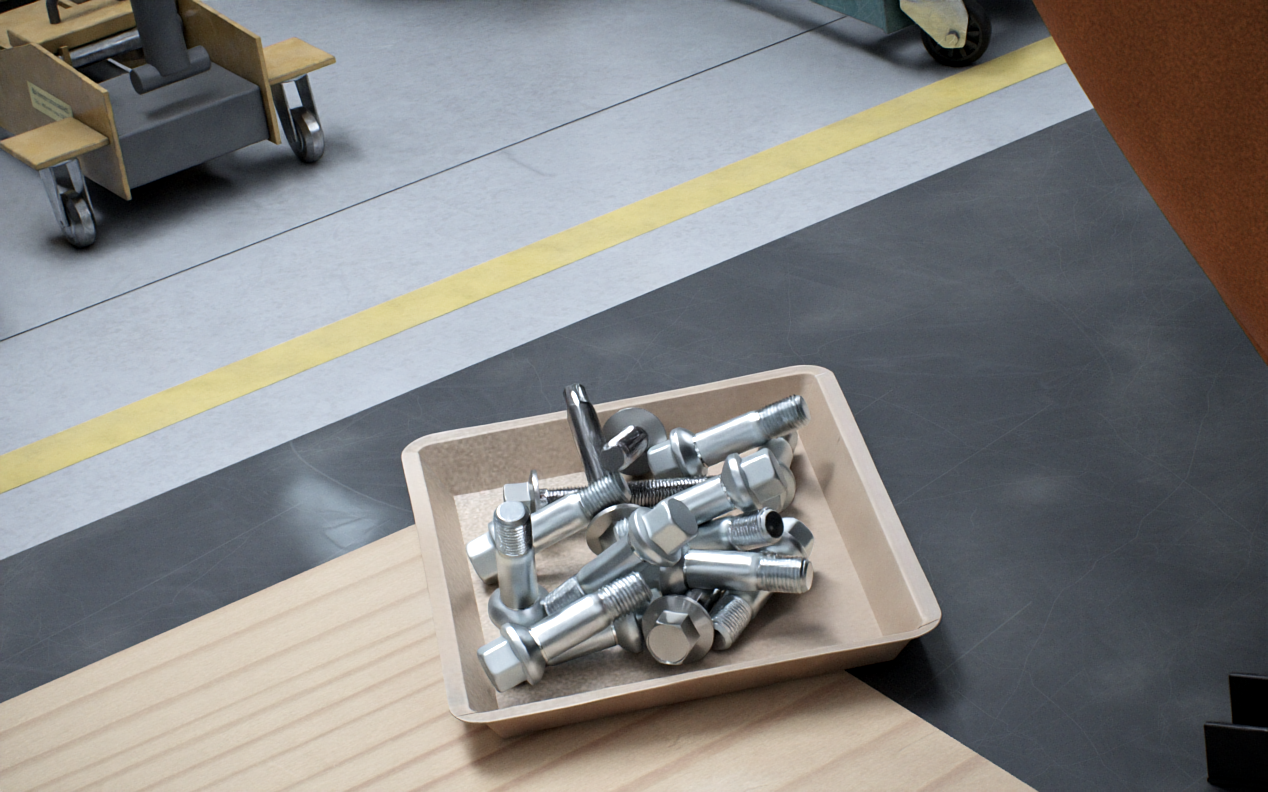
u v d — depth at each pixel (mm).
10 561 1460
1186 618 1295
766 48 3934
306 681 1338
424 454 1450
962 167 1675
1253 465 1387
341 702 1321
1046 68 3769
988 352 1504
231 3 4297
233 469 1505
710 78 3875
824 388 1448
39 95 3787
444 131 3847
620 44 4001
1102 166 1654
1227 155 1035
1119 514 1368
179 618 1398
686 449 1413
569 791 1247
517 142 3794
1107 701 1254
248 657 1360
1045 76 3751
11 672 1379
